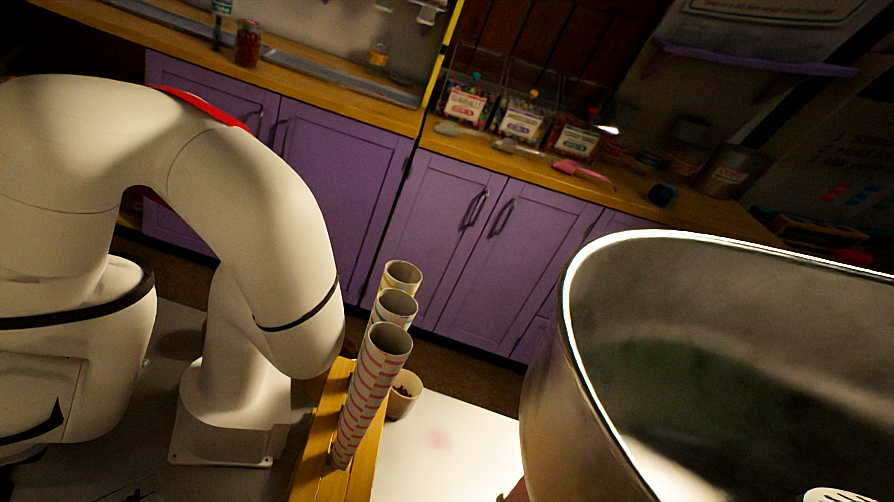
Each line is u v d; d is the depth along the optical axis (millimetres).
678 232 552
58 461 611
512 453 790
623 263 538
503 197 1730
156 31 1739
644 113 2007
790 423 603
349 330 2118
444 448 764
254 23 1644
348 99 1711
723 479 565
